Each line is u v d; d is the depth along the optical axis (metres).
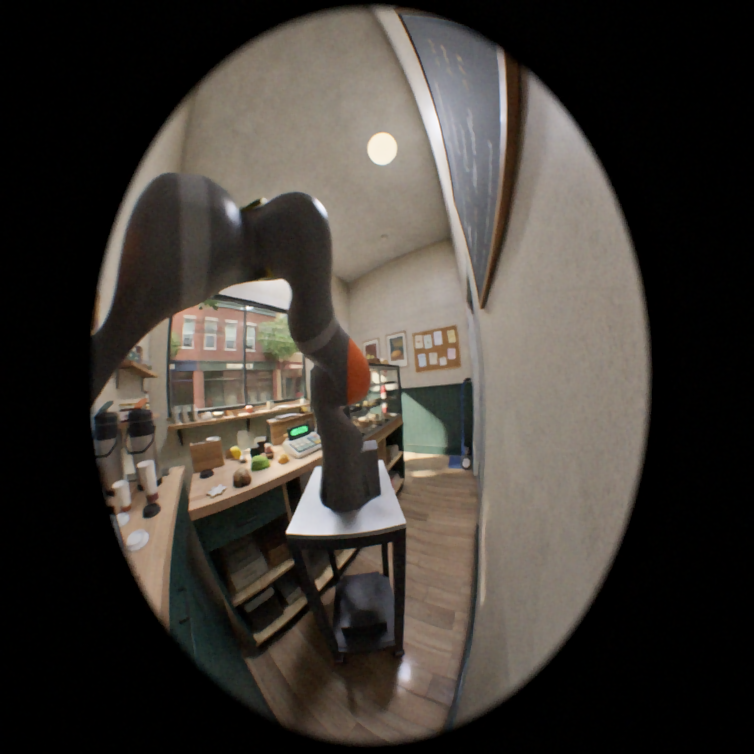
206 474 0.514
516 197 0.173
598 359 0.064
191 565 0.236
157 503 0.194
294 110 0.659
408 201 1.927
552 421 0.177
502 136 0.102
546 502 0.160
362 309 3.828
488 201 0.300
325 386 0.519
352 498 0.485
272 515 0.610
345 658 0.365
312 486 0.611
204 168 0.642
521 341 0.324
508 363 0.463
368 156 1.291
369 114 0.842
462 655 0.282
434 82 0.197
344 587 0.629
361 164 1.382
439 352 2.826
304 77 0.411
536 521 0.180
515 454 0.380
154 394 0.760
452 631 0.431
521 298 0.285
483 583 0.457
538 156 0.068
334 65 0.377
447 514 1.424
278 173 1.222
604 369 0.055
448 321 2.717
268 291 2.219
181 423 0.979
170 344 0.980
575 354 0.110
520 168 0.120
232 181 1.008
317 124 0.859
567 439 0.126
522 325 0.305
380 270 3.514
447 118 0.294
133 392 0.400
